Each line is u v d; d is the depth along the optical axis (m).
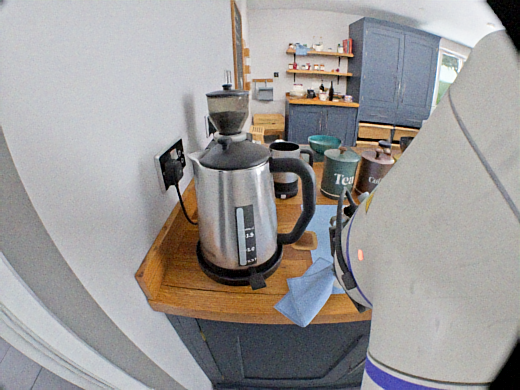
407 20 2.066
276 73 3.088
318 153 0.943
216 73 0.890
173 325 0.461
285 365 0.586
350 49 2.579
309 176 0.329
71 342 0.346
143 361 0.377
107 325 0.279
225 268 0.384
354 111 2.736
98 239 0.251
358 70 2.511
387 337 0.063
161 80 0.406
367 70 2.393
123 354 0.376
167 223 0.452
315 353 0.513
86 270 0.224
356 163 0.567
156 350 0.377
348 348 0.491
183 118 0.548
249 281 0.355
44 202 0.167
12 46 0.101
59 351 0.305
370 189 0.597
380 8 1.919
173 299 0.367
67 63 0.172
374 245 0.092
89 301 0.239
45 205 0.168
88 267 0.228
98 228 0.252
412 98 2.469
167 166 0.431
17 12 0.090
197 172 0.347
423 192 0.054
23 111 0.132
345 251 0.141
